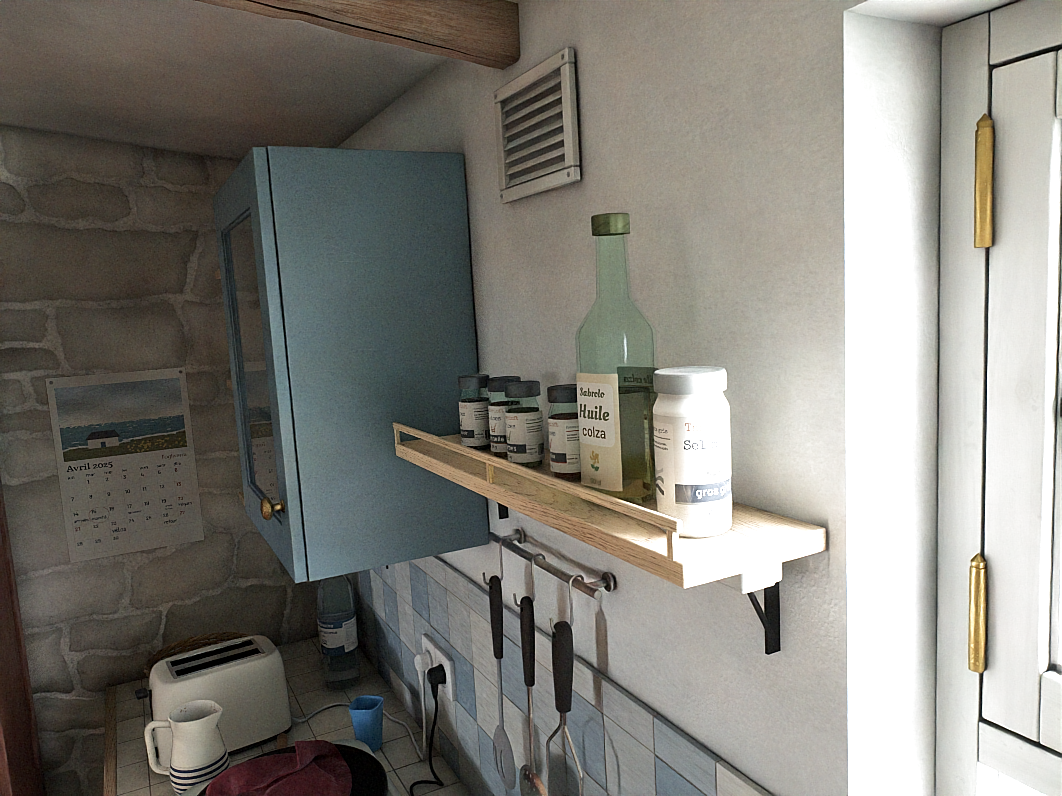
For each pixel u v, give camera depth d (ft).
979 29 2.018
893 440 2.167
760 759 2.521
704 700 2.747
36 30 4.016
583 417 2.496
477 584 4.507
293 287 3.676
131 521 6.660
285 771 4.456
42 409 6.297
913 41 2.069
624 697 3.147
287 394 3.710
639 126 2.717
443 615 4.976
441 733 5.274
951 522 2.238
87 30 3.974
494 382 3.285
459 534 4.176
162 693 5.233
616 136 2.842
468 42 3.295
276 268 3.638
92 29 3.957
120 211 6.429
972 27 2.033
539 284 3.471
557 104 3.137
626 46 2.733
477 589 4.418
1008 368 2.047
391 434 3.956
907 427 2.189
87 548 6.525
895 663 2.253
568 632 3.163
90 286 6.377
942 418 2.228
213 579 7.008
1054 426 1.997
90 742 6.664
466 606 4.599
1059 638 2.048
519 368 3.734
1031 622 2.067
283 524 3.925
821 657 2.243
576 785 3.604
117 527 6.615
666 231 2.650
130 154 6.427
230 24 3.786
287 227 3.641
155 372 6.647
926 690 2.330
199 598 6.967
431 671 4.956
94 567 6.564
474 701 4.654
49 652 6.466
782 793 2.448
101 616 6.620
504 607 4.127
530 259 3.519
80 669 6.582
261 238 3.599
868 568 2.165
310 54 4.125
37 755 6.287
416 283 3.949
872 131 2.028
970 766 2.270
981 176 2.015
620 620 3.180
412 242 3.921
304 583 7.385
